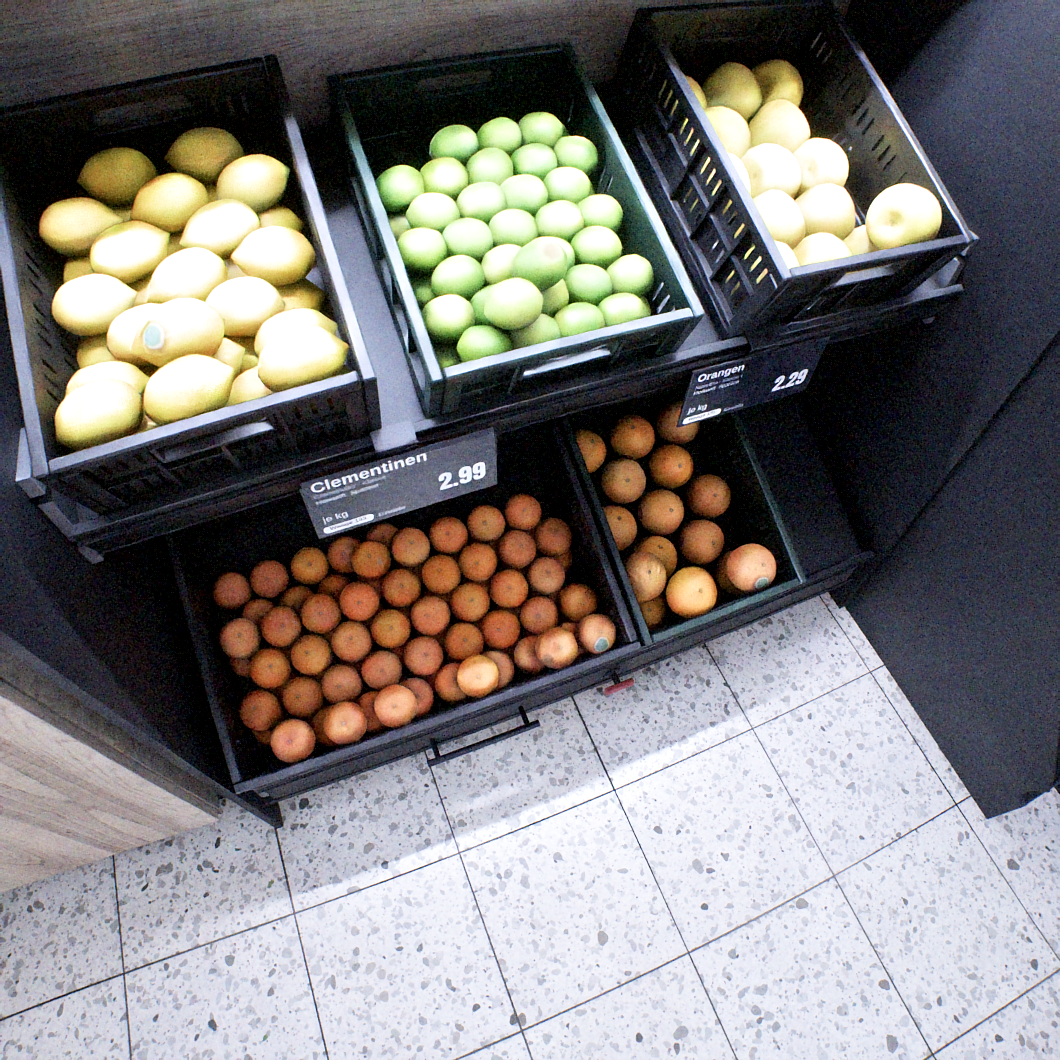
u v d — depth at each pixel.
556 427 1.049
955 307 0.926
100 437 0.543
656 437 1.246
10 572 0.536
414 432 0.705
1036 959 1.028
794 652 1.367
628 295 0.709
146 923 1.061
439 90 0.772
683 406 0.834
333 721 0.924
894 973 1.023
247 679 1.043
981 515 1.010
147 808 0.925
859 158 0.848
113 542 0.679
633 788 1.212
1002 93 0.754
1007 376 0.879
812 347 0.834
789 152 0.808
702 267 0.810
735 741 1.261
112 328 0.603
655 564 1.053
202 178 0.677
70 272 0.656
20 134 0.612
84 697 0.613
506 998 1.013
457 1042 0.976
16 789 0.740
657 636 1.007
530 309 0.646
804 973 1.028
